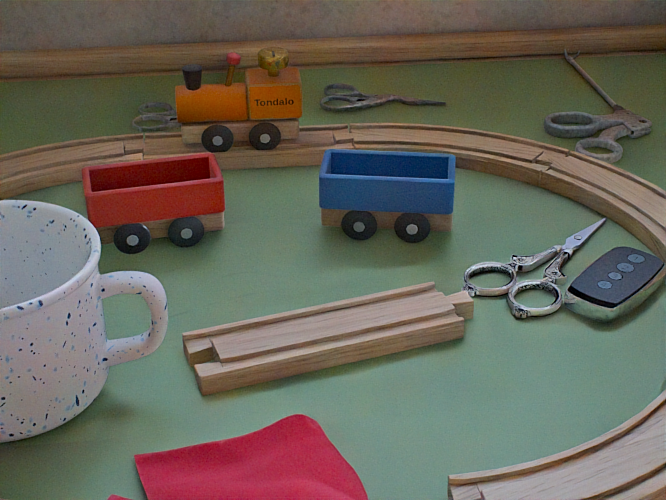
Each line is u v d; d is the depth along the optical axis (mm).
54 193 754
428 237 705
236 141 794
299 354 581
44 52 922
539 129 840
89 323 537
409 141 795
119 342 561
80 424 552
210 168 699
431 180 671
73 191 757
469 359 598
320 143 793
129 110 868
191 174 703
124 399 569
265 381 581
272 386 578
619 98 889
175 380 582
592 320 628
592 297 627
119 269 673
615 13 980
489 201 745
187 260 682
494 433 547
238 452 532
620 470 507
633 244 698
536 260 672
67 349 527
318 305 619
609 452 517
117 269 673
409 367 592
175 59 928
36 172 754
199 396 571
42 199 747
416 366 592
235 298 647
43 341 514
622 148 795
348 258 684
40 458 531
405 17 961
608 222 722
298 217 727
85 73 926
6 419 525
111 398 569
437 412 560
